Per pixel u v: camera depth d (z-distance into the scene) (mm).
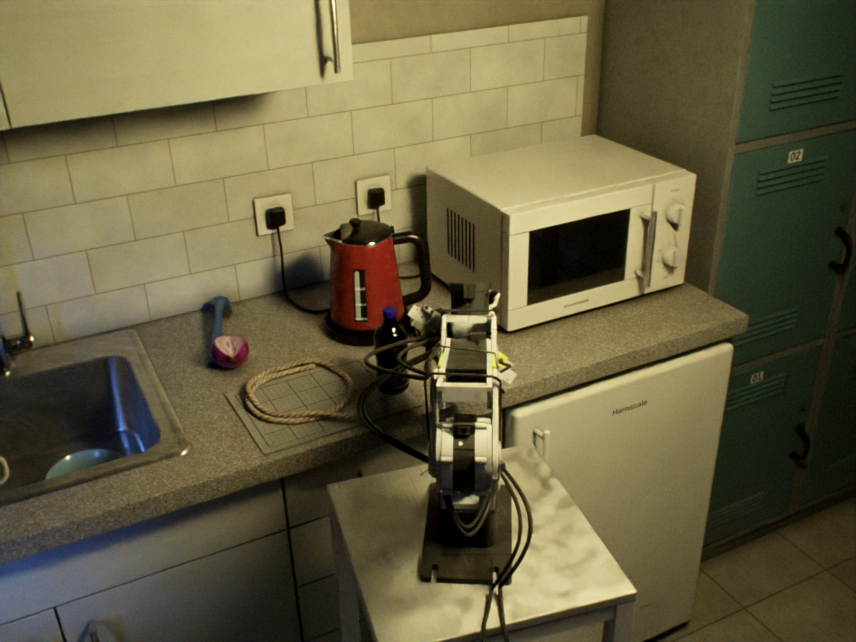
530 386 1671
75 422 1825
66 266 1811
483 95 2079
